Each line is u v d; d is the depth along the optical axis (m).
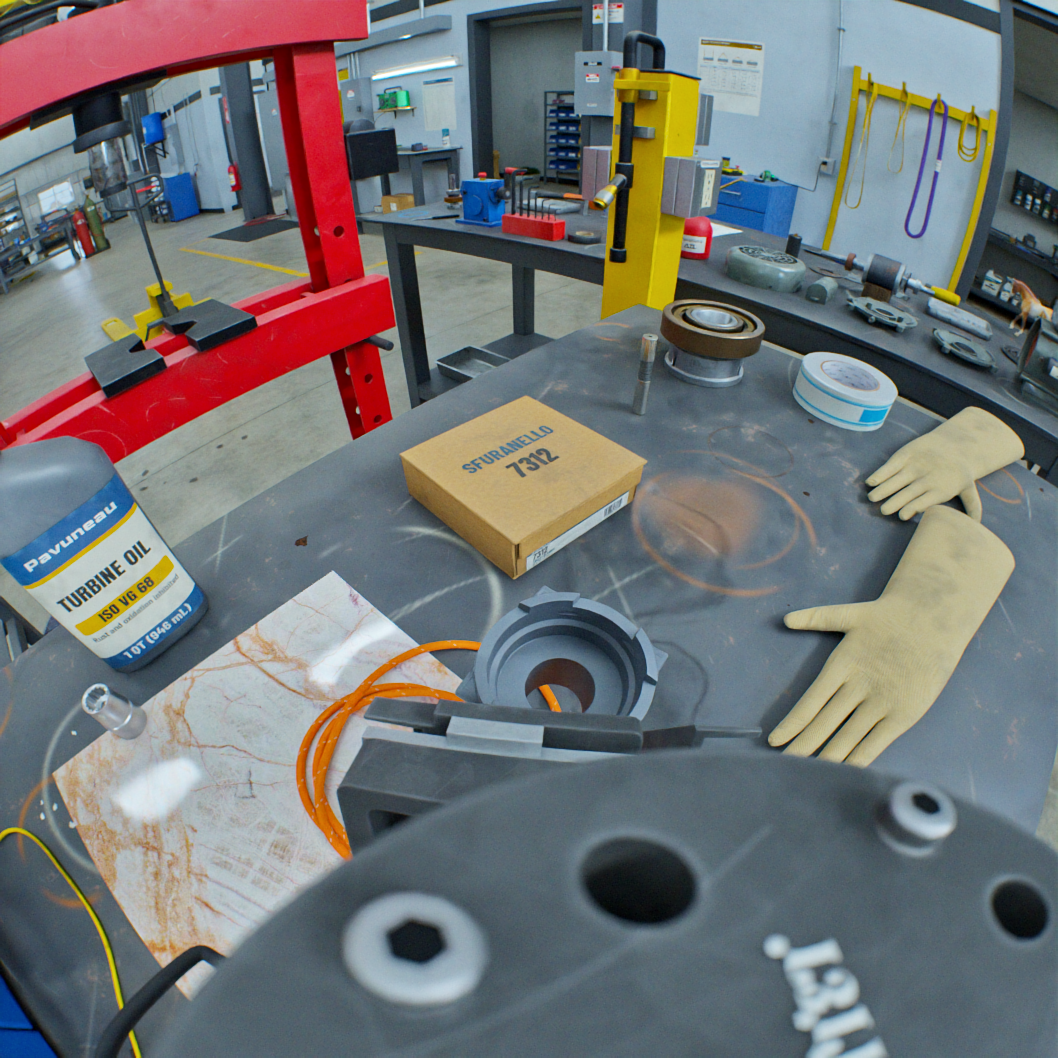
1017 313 3.565
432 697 0.339
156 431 0.756
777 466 0.513
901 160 1.902
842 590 0.396
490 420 0.482
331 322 0.908
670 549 0.433
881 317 0.809
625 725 0.124
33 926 0.177
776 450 0.533
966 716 0.302
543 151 6.793
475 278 3.396
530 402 0.504
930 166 1.805
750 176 2.454
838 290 0.974
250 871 0.246
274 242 4.804
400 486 0.494
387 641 0.370
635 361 0.673
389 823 0.122
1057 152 2.285
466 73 3.187
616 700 0.239
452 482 0.420
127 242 6.930
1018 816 0.234
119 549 0.290
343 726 0.322
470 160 3.833
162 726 0.312
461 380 1.918
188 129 6.367
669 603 0.394
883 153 1.946
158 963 0.189
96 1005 0.147
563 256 1.143
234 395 0.839
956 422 0.533
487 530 0.398
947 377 0.700
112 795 0.268
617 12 1.934
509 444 0.454
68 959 0.168
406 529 0.453
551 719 0.126
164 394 0.734
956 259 2.058
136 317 2.626
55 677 0.332
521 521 0.387
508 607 0.394
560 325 2.765
